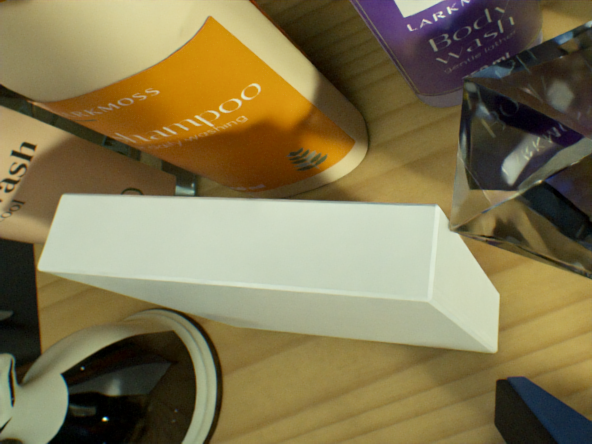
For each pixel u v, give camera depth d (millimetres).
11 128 226
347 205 172
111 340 268
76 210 199
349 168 307
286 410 286
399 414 270
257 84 214
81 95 186
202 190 337
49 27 165
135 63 179
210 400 291
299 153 267
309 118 250
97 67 176
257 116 228
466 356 270
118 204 195
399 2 211
